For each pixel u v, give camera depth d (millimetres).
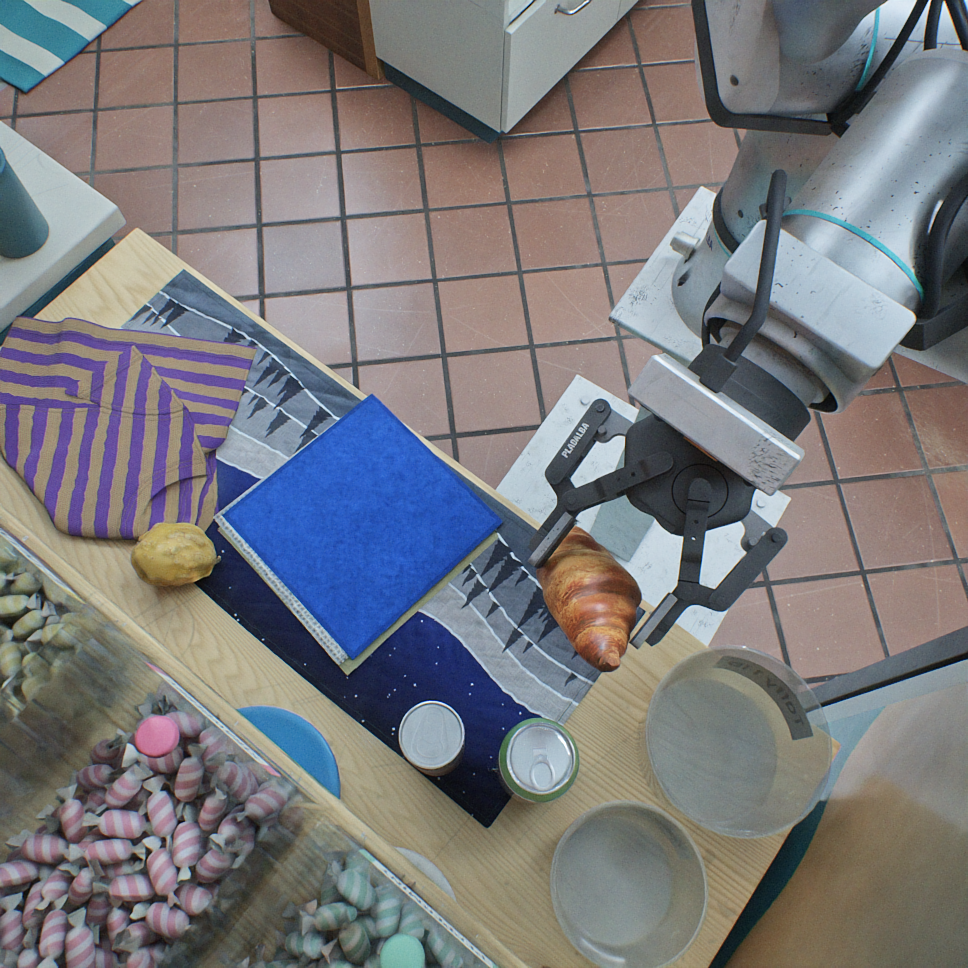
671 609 504
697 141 2238
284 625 858
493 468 1896
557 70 2145
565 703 835
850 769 828
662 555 1817
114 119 2237
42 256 990
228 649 850
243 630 857
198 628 857
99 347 965
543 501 1857
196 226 2119
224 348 968
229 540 886
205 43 2339
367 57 2250
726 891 777
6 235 948
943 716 714
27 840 641
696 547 496
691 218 1051
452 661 848
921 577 1820
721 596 495
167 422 923
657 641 504
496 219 2139
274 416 941
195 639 853
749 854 789
